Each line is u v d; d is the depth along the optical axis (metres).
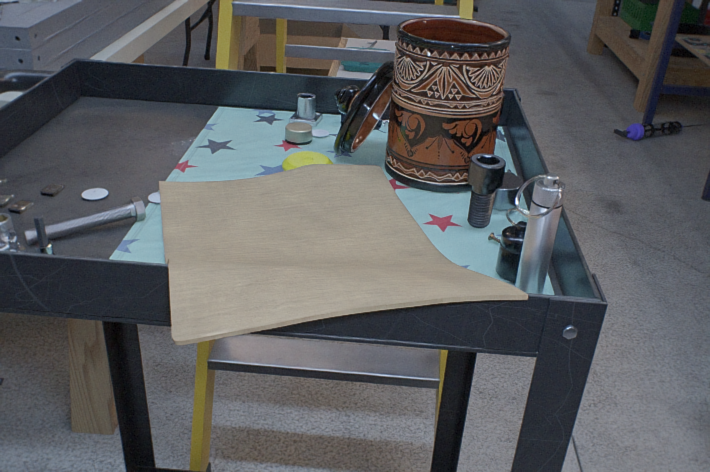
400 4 1.143
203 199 0.616
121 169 0.674
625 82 3.864
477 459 1.446
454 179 0.651
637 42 3.686
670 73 3.371
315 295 0.412
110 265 0.450
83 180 0.650
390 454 1.446
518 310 0.444
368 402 1.576
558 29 4.918
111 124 0.774
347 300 0.407
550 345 0.452
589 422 1.554
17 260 0.454
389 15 1.094
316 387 1.611
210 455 1.421
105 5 1.173
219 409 1.535
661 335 1.848
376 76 0.655
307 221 0.592
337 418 1.529
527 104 3.453
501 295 0.419
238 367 1.238
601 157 2.901
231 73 0.821
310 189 0.637
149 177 0.662
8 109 0.688
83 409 1.444
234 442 1.454
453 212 0.626
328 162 0.677
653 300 1.991
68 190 0.631
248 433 1.478
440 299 0.410
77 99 0.839
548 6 5.615
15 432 1.449
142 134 0.753
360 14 1.096
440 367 1.216
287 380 1.627
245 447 1.444
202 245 0.549
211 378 1.291
